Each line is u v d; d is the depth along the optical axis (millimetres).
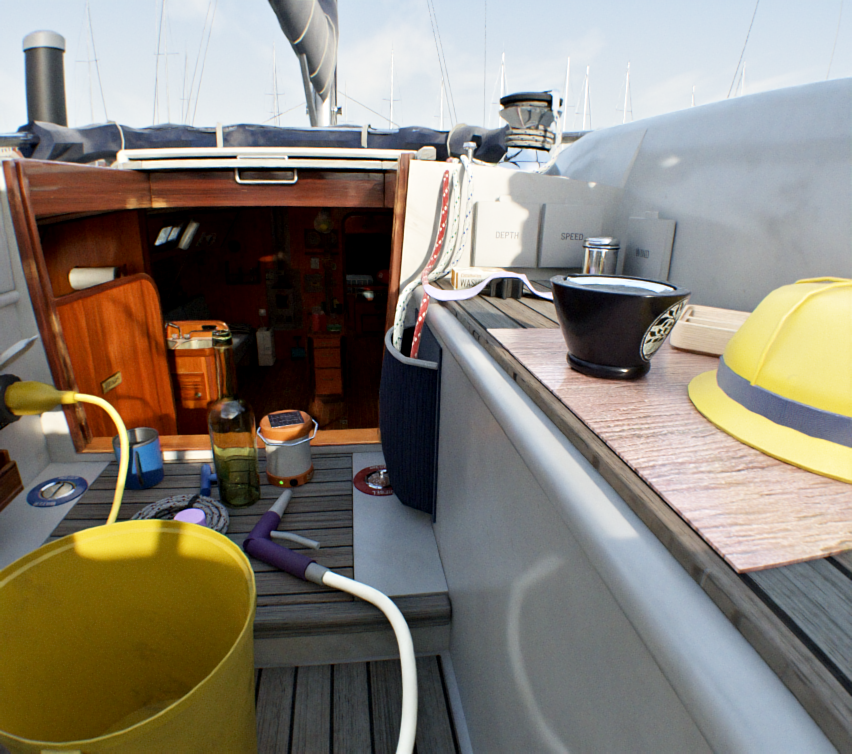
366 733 553
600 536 233
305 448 911
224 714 380
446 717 576
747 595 175
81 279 2287
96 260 2382
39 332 875
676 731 181
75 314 1161
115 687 530
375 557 739
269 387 5404
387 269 8537
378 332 7441
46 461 942
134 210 2329
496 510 438
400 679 627
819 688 134
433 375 711
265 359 6027
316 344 4804
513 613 394
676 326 484
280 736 542
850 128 488
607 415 332
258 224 5796
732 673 154
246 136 2180
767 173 603
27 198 825
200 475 943
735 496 237
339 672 634
